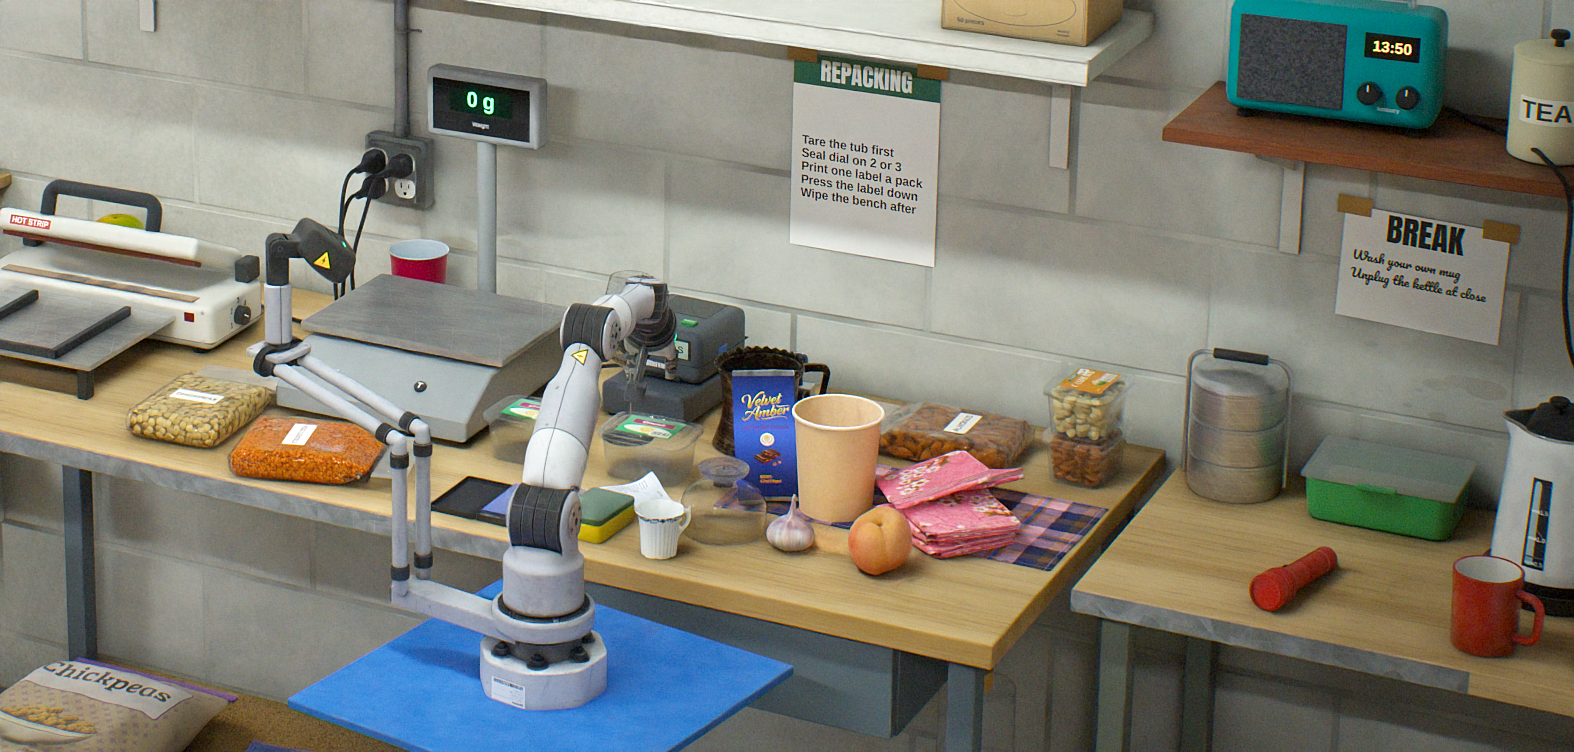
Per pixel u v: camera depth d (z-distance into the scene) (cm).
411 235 509.3
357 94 508.1
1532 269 431.2
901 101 466.5
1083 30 429.2
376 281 492.0
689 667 403.3
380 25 503.5
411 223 508.8
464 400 459.9
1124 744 422.6
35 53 534.6
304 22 509.6
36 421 467.7
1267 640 406.3
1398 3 421.9
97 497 549.0
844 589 416.1
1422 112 417.8
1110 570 421.7
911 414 460.9
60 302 497.3
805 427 433.4
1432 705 450.7
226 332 494.3
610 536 431.1
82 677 519.0
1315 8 421.0
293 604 535.4
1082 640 472.5
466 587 519.2
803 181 476.3
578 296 498.1
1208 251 450.9
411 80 503.1
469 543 432.6
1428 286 437.7
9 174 541.9
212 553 540.6
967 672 406.8
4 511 558.9
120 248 495.4
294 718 530.9
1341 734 457.6
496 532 432.2
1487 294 434.4
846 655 412.0
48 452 461.6
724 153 481.4
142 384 481.3
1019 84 458.1
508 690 393.3
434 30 499.3
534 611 392.2
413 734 386.6
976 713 408.7
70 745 497.4
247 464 447.8
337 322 475.5
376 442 453.8
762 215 480.9
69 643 549.2
